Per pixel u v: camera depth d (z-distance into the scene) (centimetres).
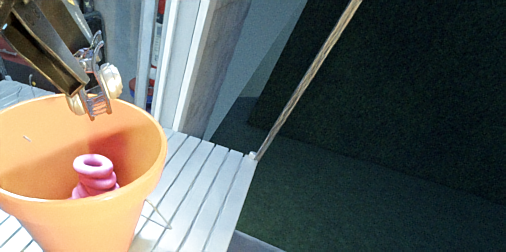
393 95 190.1
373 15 166.3
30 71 222.3
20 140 34.7
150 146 32.5
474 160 191.3
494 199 198.8
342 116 215.1
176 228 55.3
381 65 182.8
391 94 190.3
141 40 85.8
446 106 176.9
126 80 180.8
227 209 59.6
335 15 172.1
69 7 20.7
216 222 58.4
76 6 21.8
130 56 165.7
